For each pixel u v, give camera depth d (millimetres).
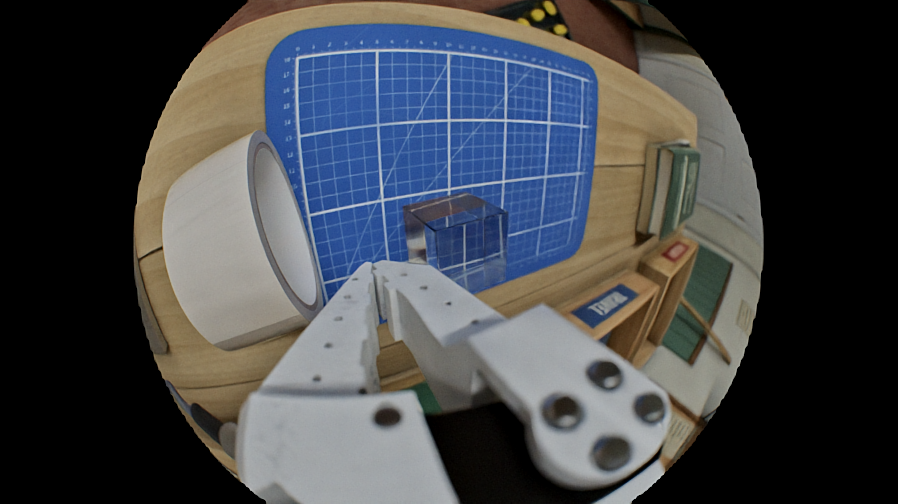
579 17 1163
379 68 157
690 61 1051
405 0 798
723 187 1234
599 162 301
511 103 213
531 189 258
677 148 335
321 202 175
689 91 1238
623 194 354
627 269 441
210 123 118
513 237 269
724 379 477
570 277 354
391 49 155
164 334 132
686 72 1167
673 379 598
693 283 1006
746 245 1080
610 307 350
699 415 421
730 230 1236
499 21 180
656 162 341
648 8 1057
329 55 139
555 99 232
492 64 191
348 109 160
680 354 666
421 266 92
